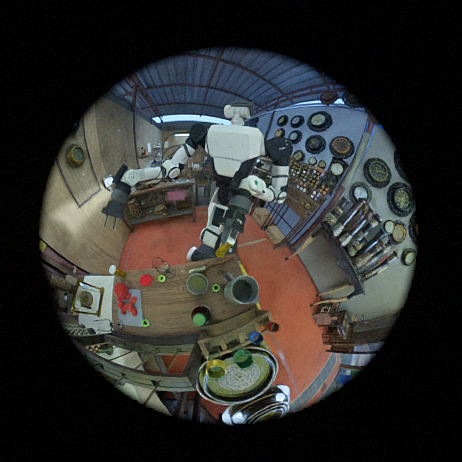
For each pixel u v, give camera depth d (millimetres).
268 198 409
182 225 1447
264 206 2164
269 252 1401
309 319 623
